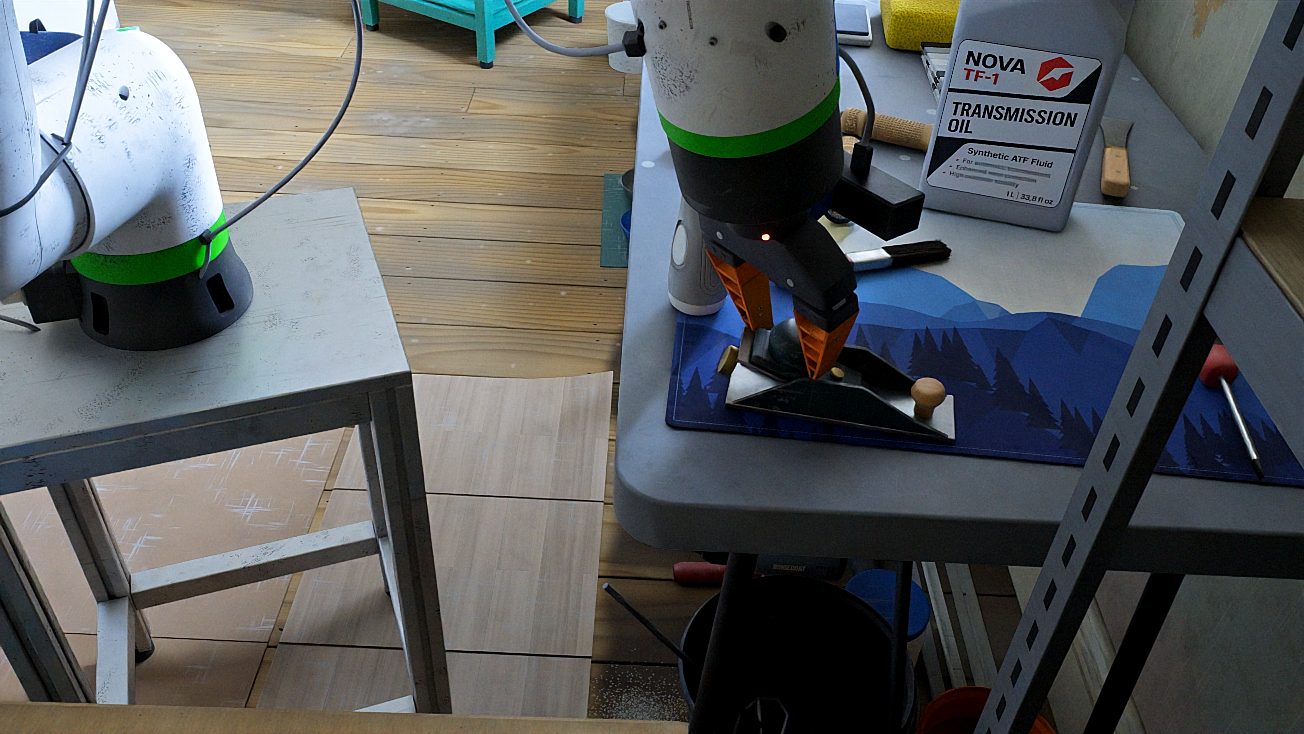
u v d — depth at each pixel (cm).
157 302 94.9
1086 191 105.9
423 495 106.2
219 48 309.3
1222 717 111.0
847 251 94.8
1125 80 127.6
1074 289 91.8
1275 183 48.8
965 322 87.3
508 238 238.0
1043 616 65.1
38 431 88.0
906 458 74.7
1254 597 106.4
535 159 266.7
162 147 87.3
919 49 130.7
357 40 80.4
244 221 114.2
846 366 78.9
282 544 148.3
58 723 32.4
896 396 78.7
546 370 202.8
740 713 135.3
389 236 236.4
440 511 173.3
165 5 332.3
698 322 85.6
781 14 52.1
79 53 85.3
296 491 175.1
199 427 92.3
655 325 85.4
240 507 171.9
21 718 32.5
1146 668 127.6
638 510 71.7
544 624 156.9
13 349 95.9
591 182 259.1
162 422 90.4
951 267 93.6
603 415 192.7
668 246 94.5
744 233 65.9
